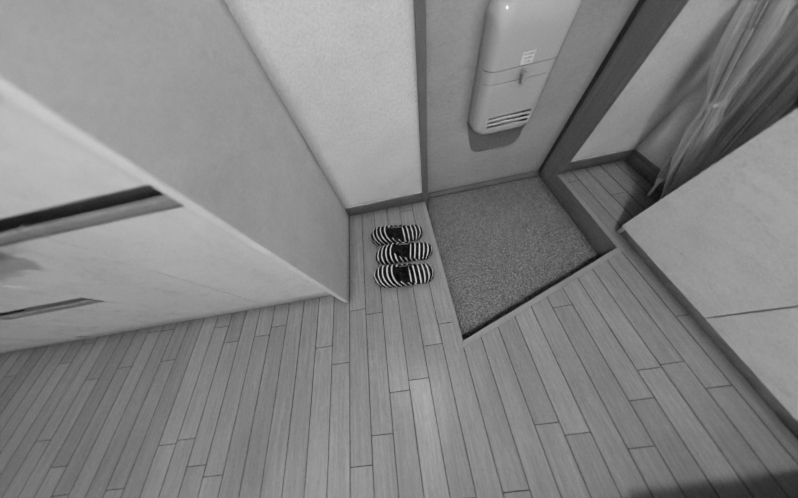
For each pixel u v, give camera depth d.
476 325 0.848
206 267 0.516
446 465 0.589
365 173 0.914
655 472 0.524
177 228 0.379
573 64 0.748
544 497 0.532
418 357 0.739
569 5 0.544
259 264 0.538
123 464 0.713
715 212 0.569
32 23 0.188
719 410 0.561
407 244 0.973
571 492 0.529
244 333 0.890
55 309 0.608
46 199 0.292
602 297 0.746
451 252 1.037
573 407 0.609
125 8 0.263
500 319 0.760
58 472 0.731
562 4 0.541
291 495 0.607
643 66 0.682
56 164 0.252
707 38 0.636
